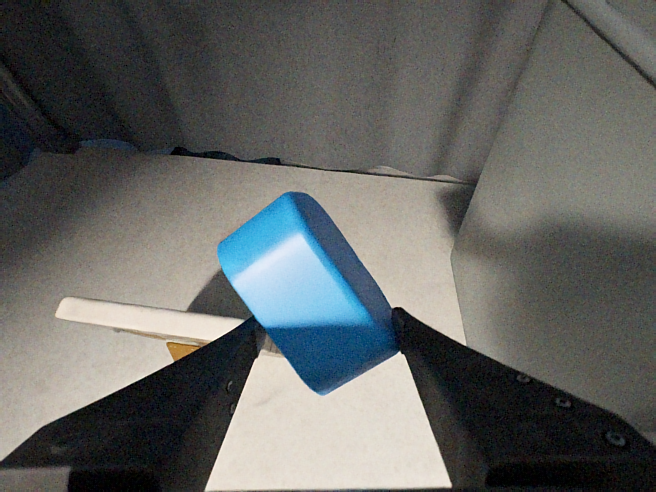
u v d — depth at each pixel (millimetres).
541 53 267
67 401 422
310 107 584
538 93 271
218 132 687
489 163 374
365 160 672
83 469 60
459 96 528
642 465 58
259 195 645
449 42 465
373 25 474
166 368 96
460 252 481
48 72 644
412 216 603
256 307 122
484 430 65
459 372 87
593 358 219
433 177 784
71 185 675
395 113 591
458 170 647
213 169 696
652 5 300
